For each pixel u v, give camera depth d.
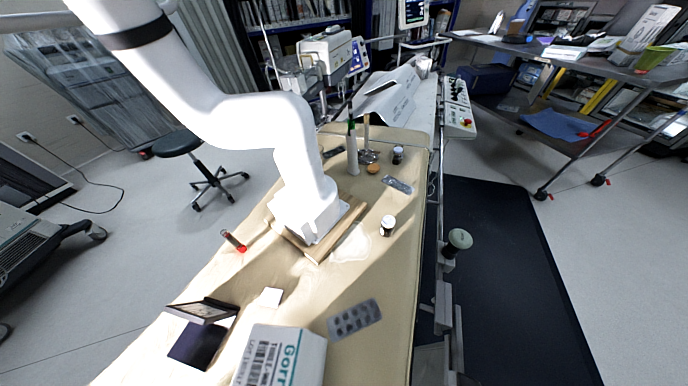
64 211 1.752
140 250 1.404
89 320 1.101
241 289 0.359
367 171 0.567
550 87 1.723
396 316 0.311
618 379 0.800
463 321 0.965
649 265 1.094
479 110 2.546
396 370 0.268
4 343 1.051
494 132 2.156
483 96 1.872
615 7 1.730
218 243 1.399
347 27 2.789
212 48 2.555
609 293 1.014
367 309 0.321
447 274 1.127
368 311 0.319
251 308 0.335
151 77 0.192
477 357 0.869
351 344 0.291
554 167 1.700
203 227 1.511
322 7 2.160
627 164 1.662
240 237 0.438
